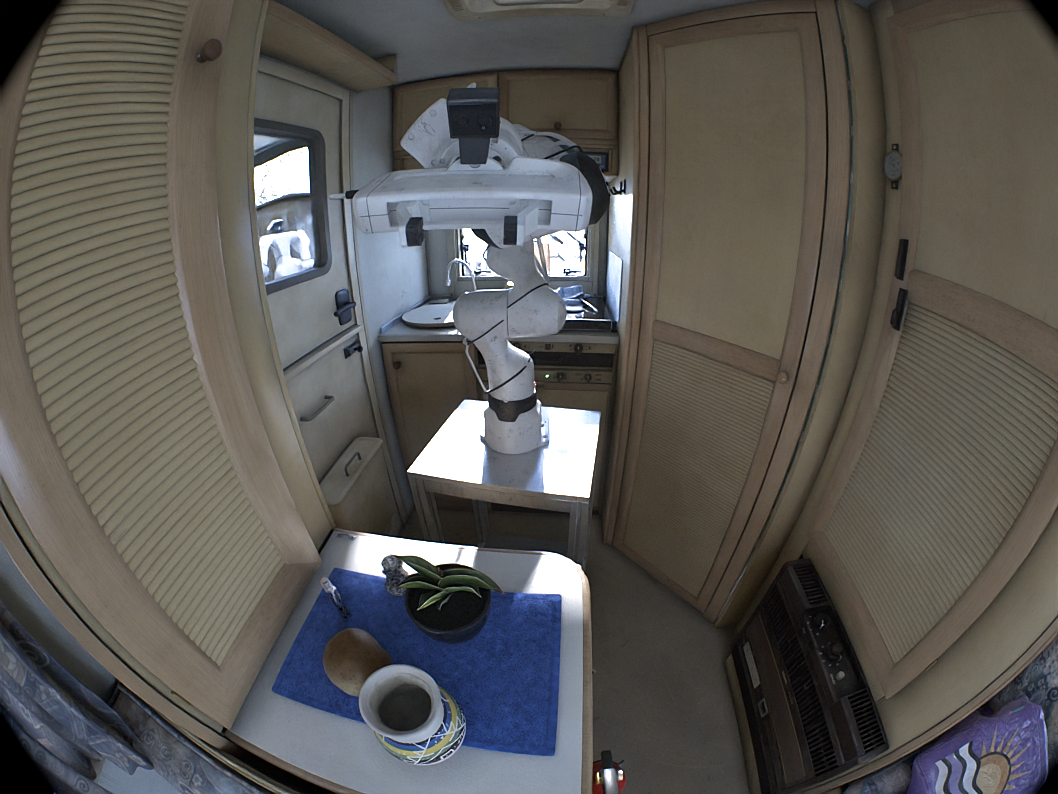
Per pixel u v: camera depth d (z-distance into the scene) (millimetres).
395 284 1532
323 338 1051
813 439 802
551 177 306
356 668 329
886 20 270
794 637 681
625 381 1271
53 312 112
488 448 963
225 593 314
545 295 809
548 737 323
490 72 1158
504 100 1203
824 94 496
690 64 709
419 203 274
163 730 194
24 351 84
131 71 97
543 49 959
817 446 811
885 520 542
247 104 291
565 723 343
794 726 548
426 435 1613
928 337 450
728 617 1154
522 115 1237
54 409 121
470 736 320
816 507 812
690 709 911
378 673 286
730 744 769
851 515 657
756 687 774
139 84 116
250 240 377
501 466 896
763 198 730
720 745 774
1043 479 182
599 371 1434
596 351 1397
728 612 1137
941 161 320
